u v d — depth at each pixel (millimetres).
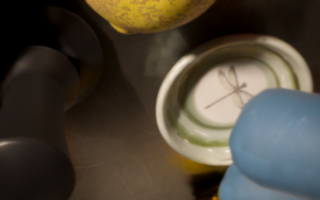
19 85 223
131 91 298
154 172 341
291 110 63
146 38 277
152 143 324
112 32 272
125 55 282
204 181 352
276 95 66
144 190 351
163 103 277
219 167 345
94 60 265
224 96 297
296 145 61
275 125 63
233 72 287
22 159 181
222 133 313
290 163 62
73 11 262
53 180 189
